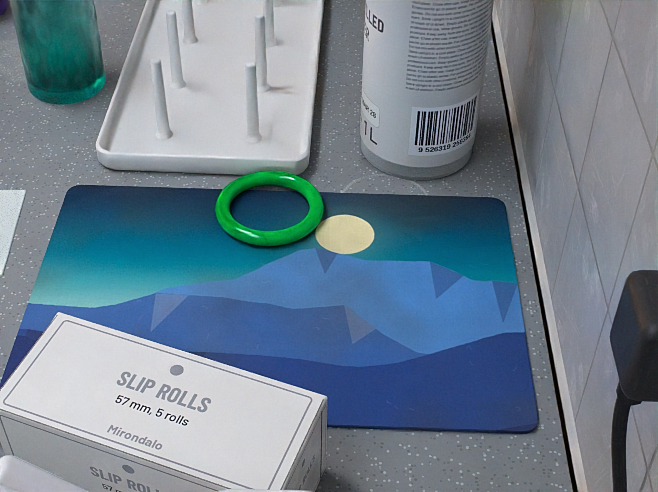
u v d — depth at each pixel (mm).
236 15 925
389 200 734
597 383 537
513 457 574
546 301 662
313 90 812
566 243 620
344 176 760
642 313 356
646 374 361
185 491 496
